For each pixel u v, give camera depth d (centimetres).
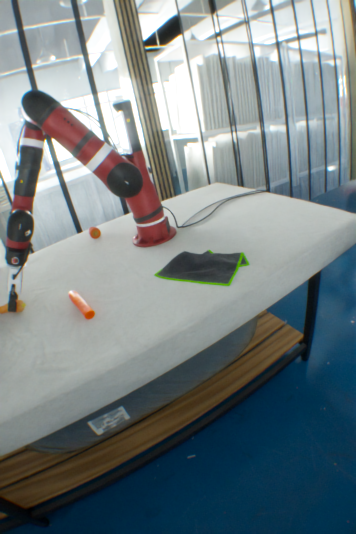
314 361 137.2
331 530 65.8
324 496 77.9
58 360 64.9
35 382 58.9
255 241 101.8
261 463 97.1
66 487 84.4
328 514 71.3
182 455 107.1
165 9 379.1
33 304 91.6
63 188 169.3
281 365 124.9
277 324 147.4
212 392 118.1
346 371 125.9
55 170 162.1
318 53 242.8
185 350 71.6
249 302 79.0
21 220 77.9
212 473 97.4
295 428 107.4
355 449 90.3
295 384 128.0
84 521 82.5
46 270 115.6
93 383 59.1
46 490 82.9
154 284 88.9
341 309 166.0
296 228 104.9
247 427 113.7
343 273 198.3
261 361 127.9
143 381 67.5
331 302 174.1
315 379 127.3
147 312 76.8
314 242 92.7
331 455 91.7
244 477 93.3
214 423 119.0
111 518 83.8
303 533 67.9
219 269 88.9
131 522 82.1
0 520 79.2
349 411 106.5
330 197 345.9
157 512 85.2
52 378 59.5
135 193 91.0
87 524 81.3
